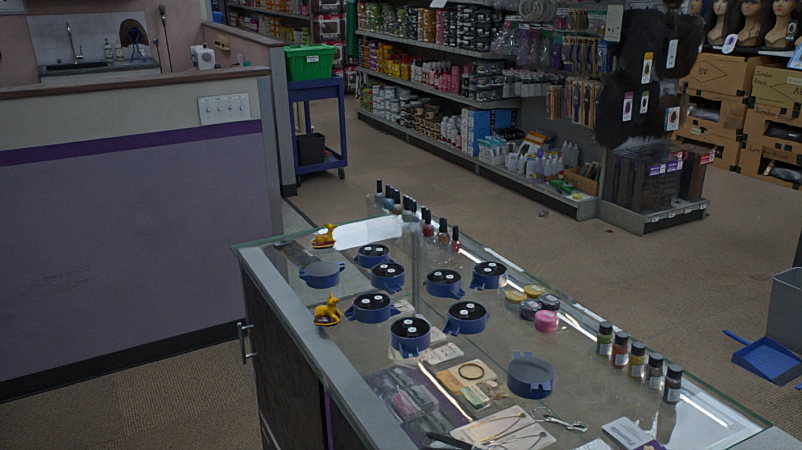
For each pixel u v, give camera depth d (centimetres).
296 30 891.3
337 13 832.5
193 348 292.1
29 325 254.7
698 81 532.7
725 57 507.4
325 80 481.3
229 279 289.4
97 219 253.4
